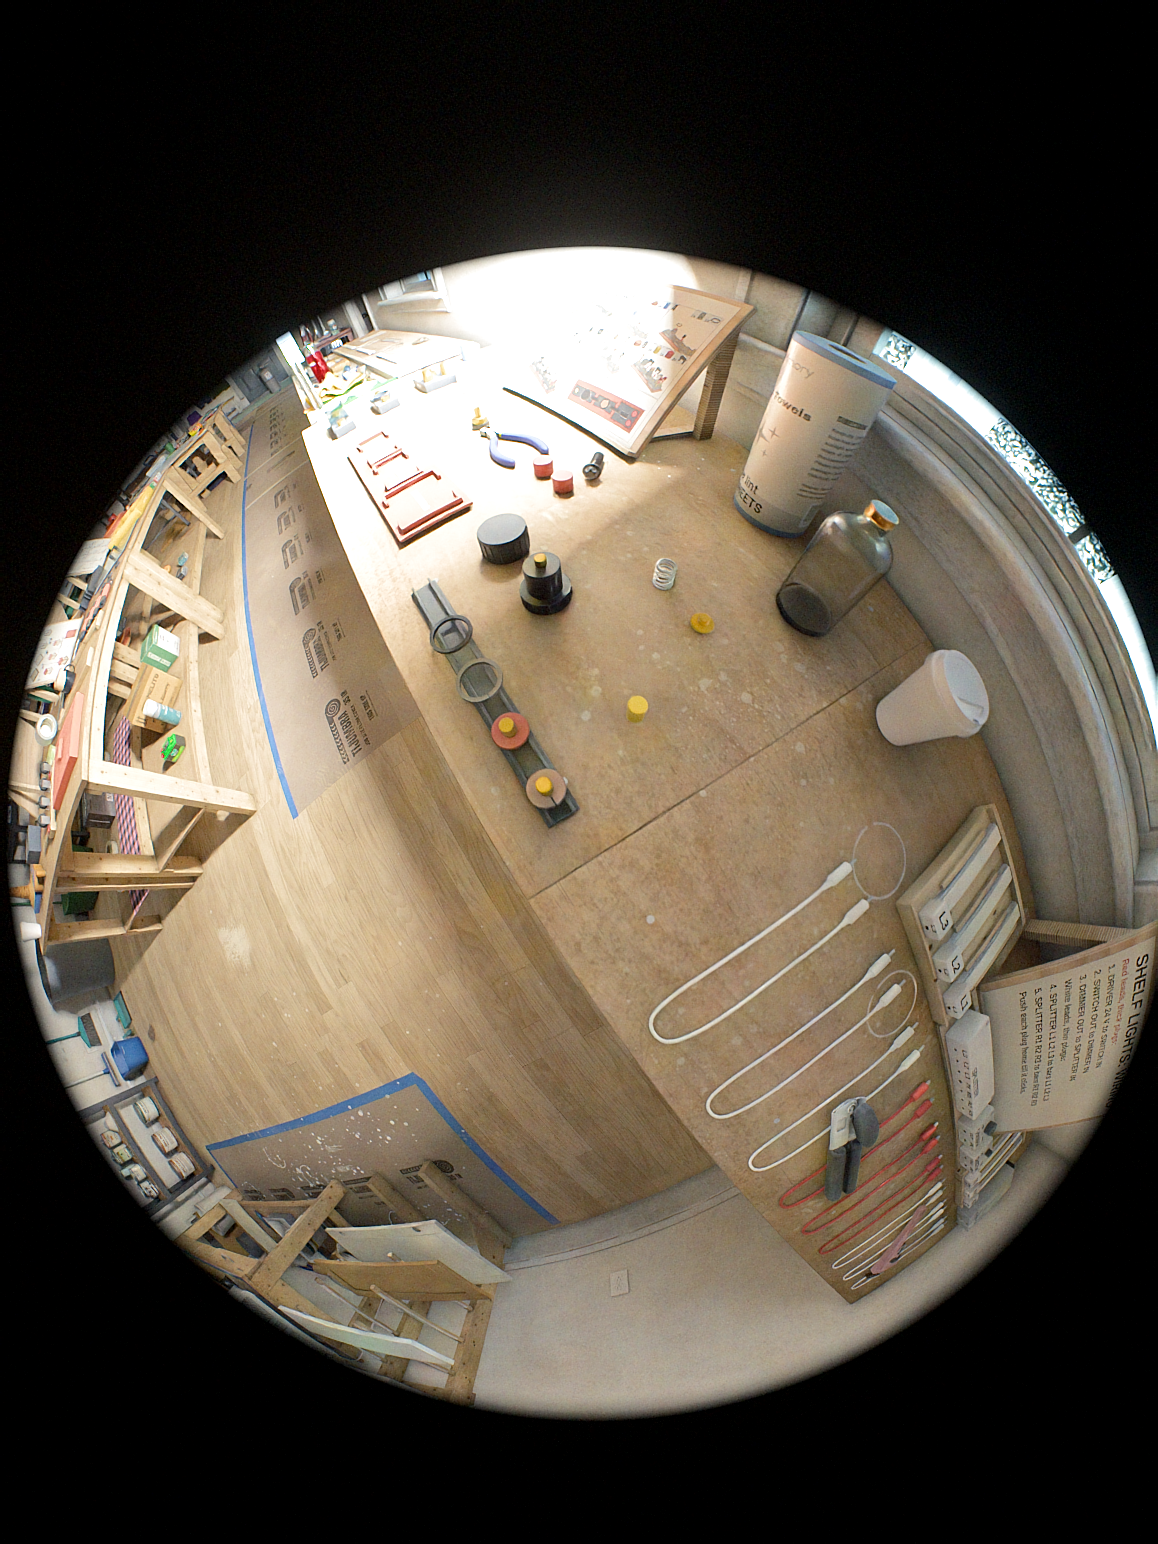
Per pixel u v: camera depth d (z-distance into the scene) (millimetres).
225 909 1195
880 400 124
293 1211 862
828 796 351
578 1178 1126
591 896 346
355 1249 727
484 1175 1126
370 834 1213
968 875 307
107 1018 1018
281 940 1188
